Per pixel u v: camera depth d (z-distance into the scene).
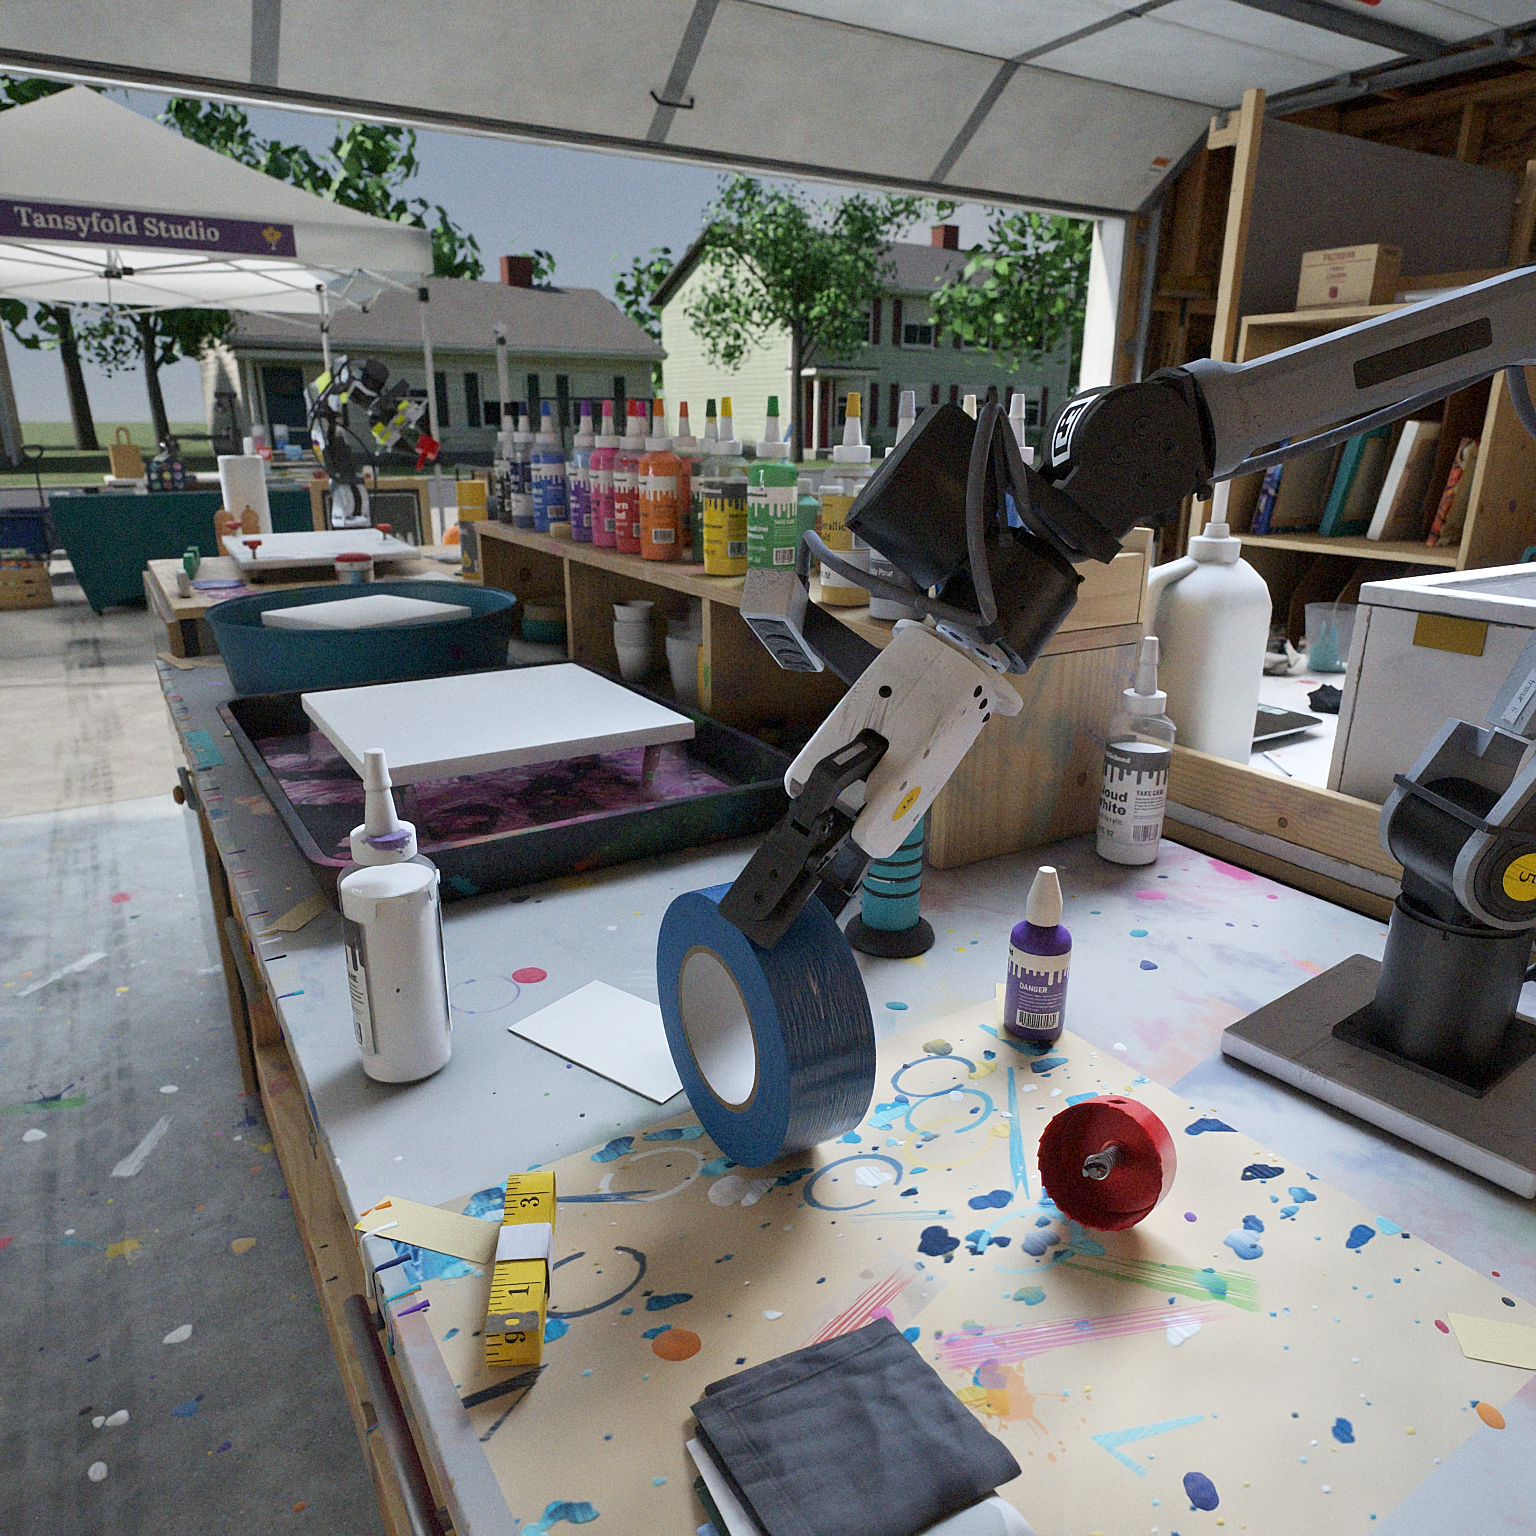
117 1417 1.389
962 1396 0.420
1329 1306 0.464
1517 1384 0.426
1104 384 5.210
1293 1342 0.445
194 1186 1.808
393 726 1.026
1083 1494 0.382
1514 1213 0.519
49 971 2.503
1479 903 0.557
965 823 0.908
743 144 3.842
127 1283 1.606
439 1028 0.619
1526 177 3.373
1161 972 0.744
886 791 0.489
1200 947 0.779
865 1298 0.466
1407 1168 0.550
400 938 0.587
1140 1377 0.429
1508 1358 0.438
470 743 0.974
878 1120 0.585
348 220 5.598
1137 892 0.867
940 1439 0.385
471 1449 0.398
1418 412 2.815
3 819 3.440
